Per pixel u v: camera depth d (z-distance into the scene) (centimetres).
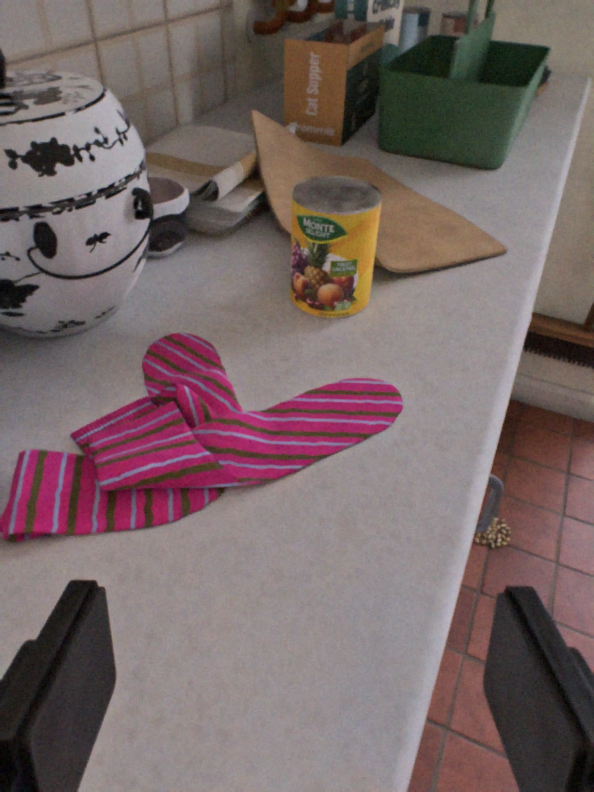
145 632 29.4
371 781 24.7
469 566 134.9
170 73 85.9
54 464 36.4
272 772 24.9
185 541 33.6
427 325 50.9
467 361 47.1
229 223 60.8
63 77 43.8
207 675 27.9
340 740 25.9
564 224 143.3
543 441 166.4
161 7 80.1
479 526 96.4
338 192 47.6
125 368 45.4
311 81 81.4
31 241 38.8
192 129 76.4
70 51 68.2
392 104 79.0
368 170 77.2
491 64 96.1
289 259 59.4
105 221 41.3
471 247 60.5
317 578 32.0
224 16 94.1
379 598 31.1
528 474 157.0
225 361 46.4
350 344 48.5
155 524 34.2
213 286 55.0
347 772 25.0
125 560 32.5
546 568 135.0
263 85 111.4
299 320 51.0
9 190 36.6
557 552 138.6
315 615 30.3
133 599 30.8
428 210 66.8
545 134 92.5
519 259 60.5
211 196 62.1
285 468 37.5
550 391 172.3
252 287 55.1
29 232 38.4
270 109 99.5
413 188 74.4
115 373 44.9
